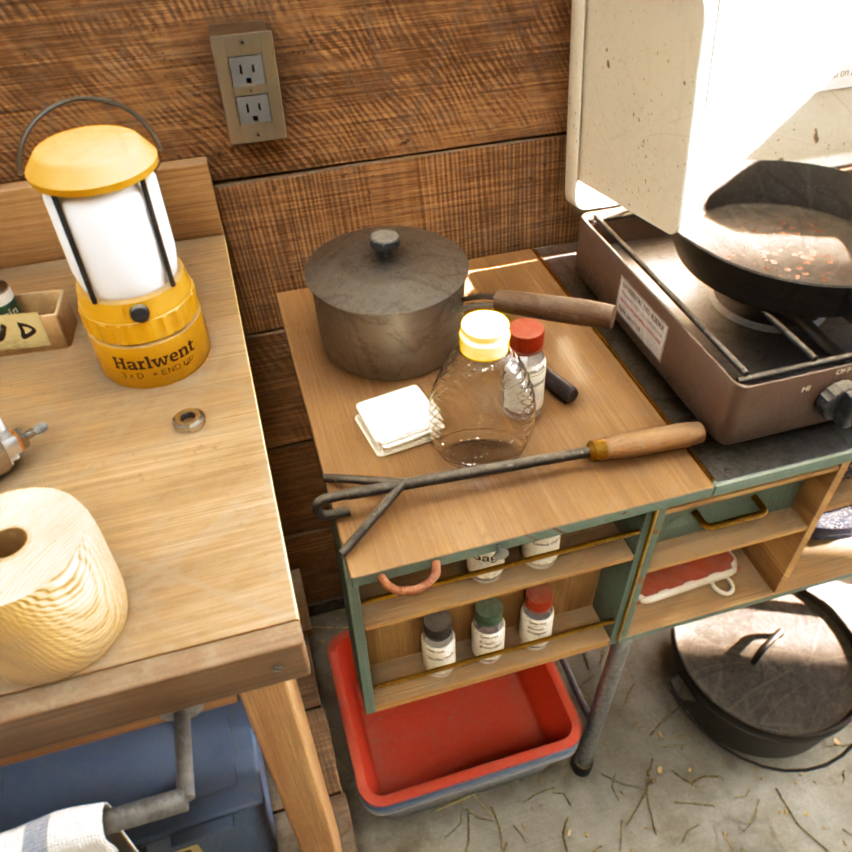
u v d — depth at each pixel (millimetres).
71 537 461
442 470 700
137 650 503
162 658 497
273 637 507
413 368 783
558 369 804
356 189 944
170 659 497
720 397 675
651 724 1353
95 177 566
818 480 890
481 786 1234
